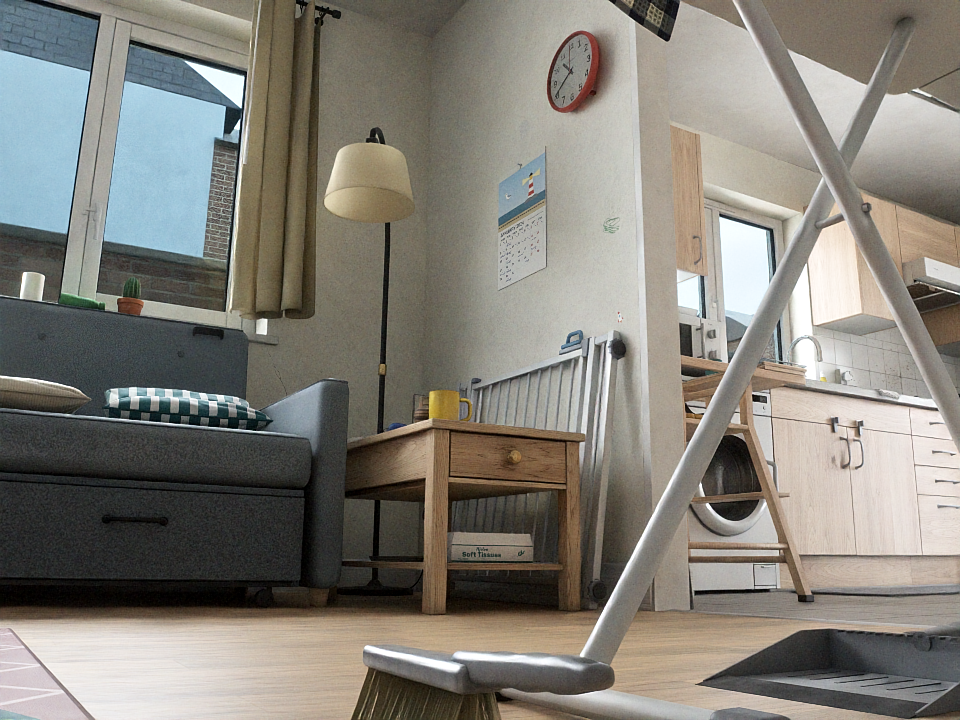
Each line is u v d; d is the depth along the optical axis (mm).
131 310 2981
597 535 2235
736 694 809
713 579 3313
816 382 3790
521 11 3163
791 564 2693
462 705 539
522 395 2826
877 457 3974
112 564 1929
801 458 3700
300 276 3073
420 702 557
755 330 863
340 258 3409
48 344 2600
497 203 3136
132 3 3283
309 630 1480
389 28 3742
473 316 3185
